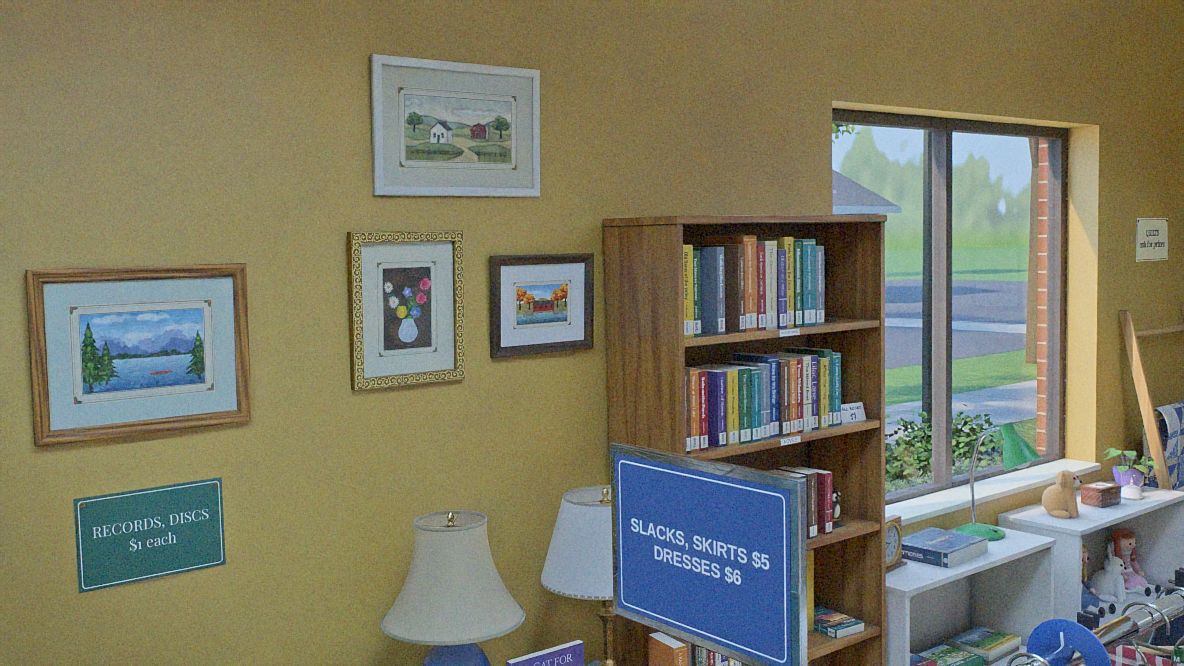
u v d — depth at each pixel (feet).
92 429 6.809
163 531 7.150
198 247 7.215
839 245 10.448
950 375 13.213
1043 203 14.918
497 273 8.560
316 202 7.705
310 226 7.685
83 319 6.762
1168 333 15.714
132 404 6.979
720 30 10.029
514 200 8.726
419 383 8.272
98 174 6.817
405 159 8.091
